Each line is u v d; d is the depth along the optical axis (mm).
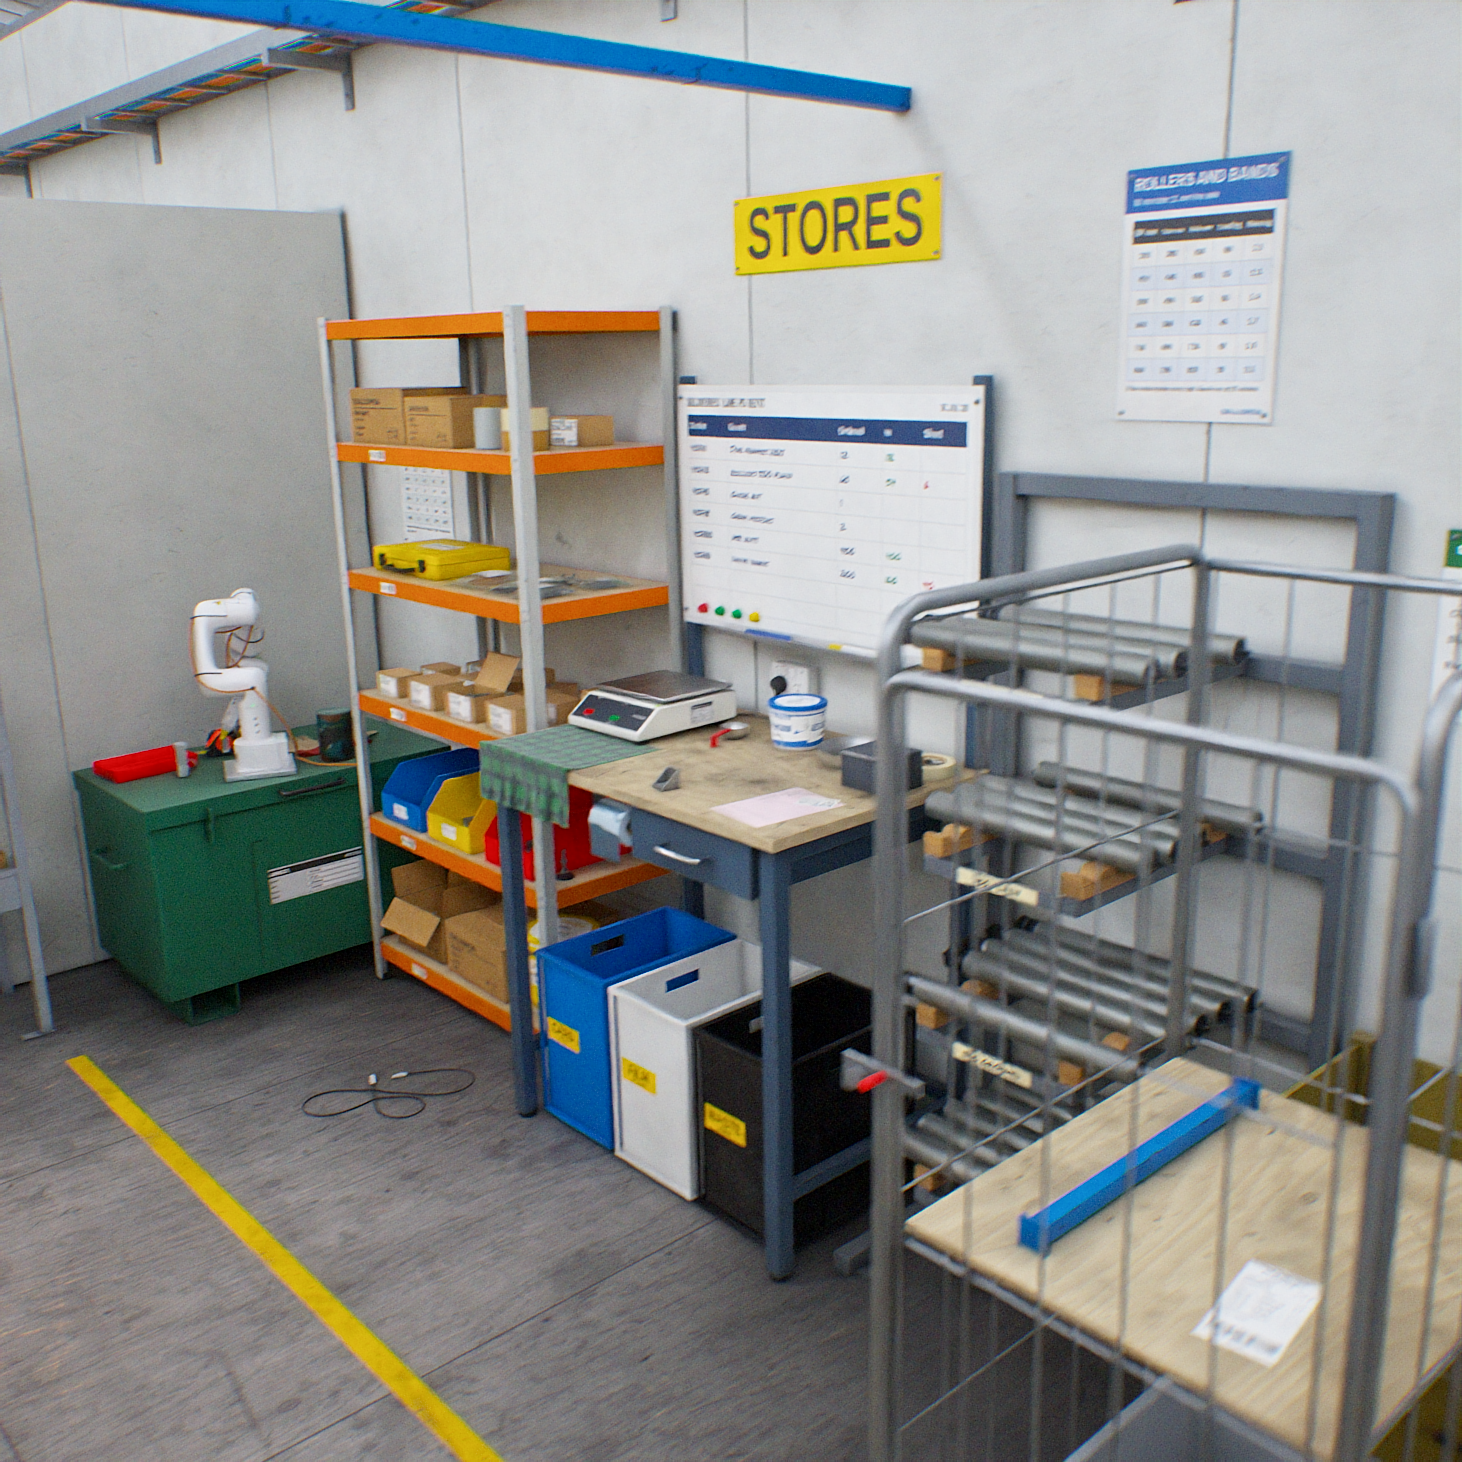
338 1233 3000
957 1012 2496
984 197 2726
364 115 4296
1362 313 2248
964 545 2846
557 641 4057
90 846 4158
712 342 3357
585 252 3643
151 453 4211
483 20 3778
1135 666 2104
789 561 3222
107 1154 3320
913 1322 2689
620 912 4074
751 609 3346
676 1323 2700
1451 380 2169
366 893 4223
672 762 3040
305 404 4498
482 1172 3214
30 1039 3896
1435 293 2163
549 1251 2925
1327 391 2311
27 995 4169
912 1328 2672
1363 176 2209
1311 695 2426
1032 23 2582
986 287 2760
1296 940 2531
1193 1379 1363
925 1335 2652
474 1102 3517
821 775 2925
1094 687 2148
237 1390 2548
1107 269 2562
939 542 2892
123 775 3996
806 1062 2810
